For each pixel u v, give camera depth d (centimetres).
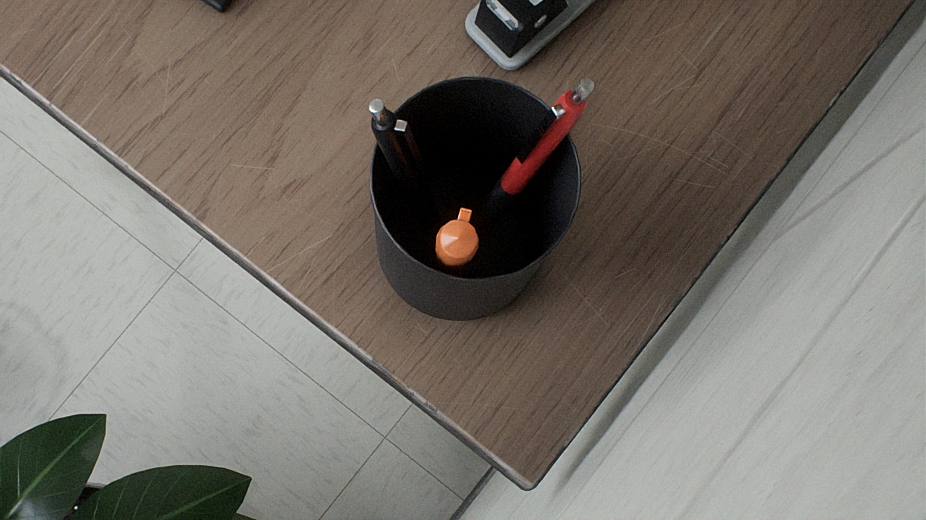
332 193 54.9
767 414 27.0
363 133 55.3
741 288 47.5
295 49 55.8
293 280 54.3
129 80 55.4
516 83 55.8
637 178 55.3
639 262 54.8
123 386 129.9
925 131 34.9
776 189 64.4
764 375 30.5
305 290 54.3
